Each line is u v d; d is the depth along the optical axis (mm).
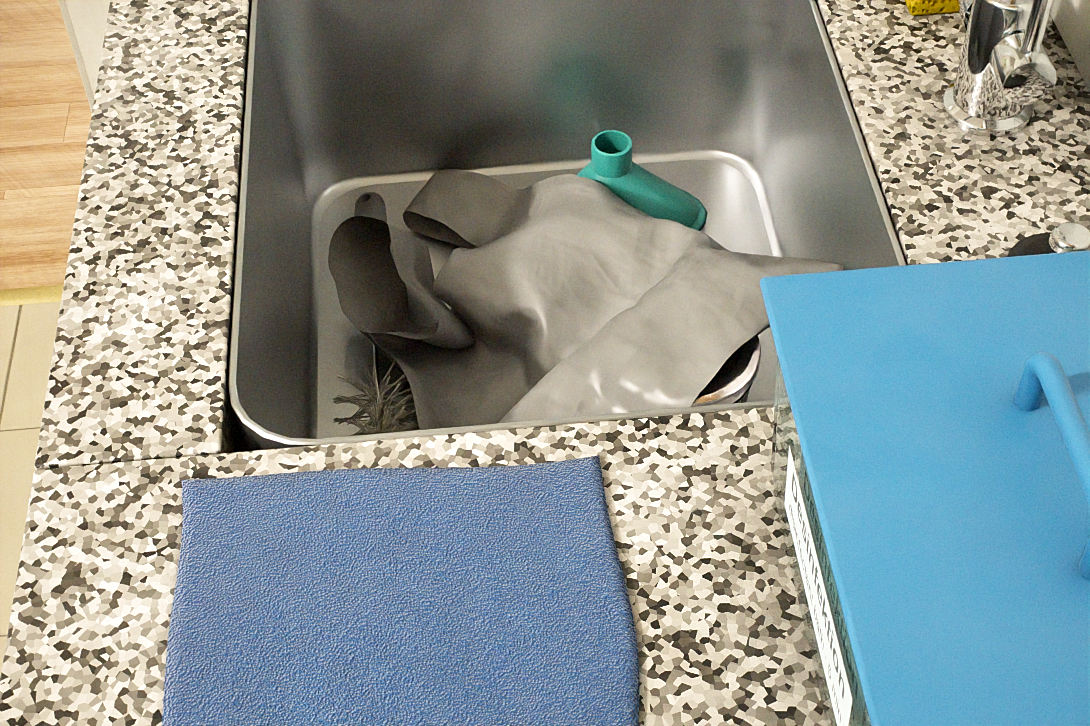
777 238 1124
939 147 908
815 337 648
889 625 556
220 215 885
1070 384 628
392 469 757
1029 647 548
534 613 702
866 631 554
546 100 1148
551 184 1105
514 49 1115
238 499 747
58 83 2446
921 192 883
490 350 1057
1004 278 668
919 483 597
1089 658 545
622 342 935
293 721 669
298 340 1028
